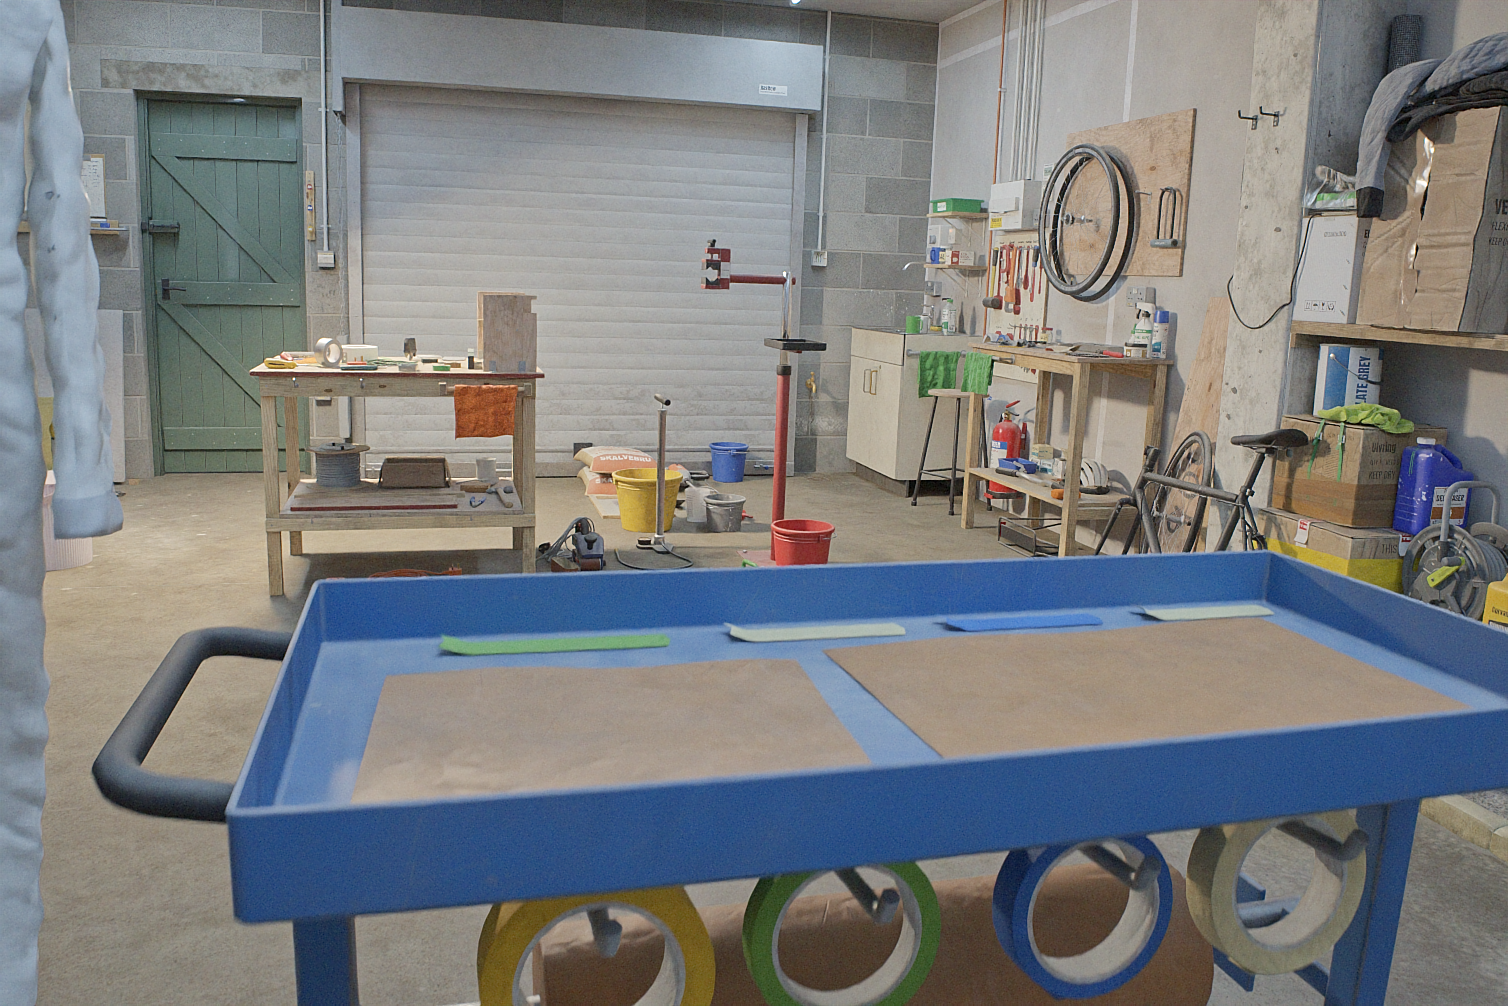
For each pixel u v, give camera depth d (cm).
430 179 622.1
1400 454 332.3
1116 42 503.7
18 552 82.4
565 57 602.9
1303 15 345.7
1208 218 445.8
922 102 689.0
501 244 636.5
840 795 45.5
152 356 612.6
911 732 60.0
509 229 637.0
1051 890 78.3
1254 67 368.6
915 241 703.9
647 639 73.5
